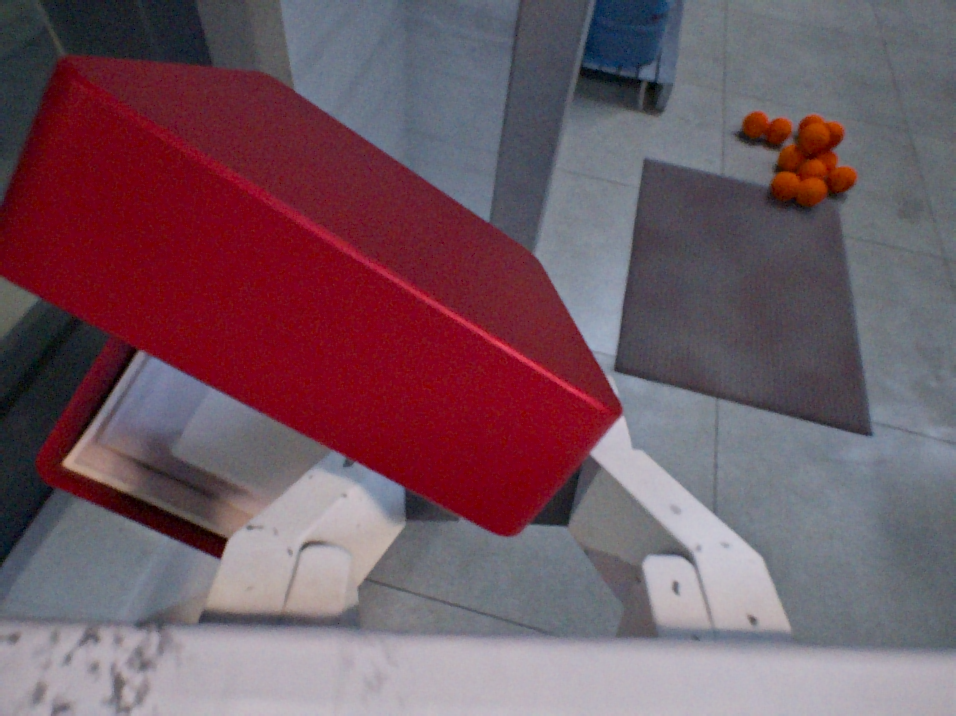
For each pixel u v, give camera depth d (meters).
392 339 0.061
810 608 1.079
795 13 2.411
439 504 0.069
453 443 0.066
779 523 1.167
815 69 2.171
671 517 0.072
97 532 0.310
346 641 0.052
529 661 0.051
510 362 0.063
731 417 1.297
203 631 0.053
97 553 0.304
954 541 1.175
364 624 1.005
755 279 1.532
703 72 2.096
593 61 1.887
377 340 0.061
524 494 0.069
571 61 0.522
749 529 1.155
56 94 0.052
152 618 0.360
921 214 1.746
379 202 0.081
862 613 1.082
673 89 2.019
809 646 0.054
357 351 0.061
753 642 0.055
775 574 1.109
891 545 1.160
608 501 0.080
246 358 0.061
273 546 0.067
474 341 0.062
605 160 1.770
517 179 0.632
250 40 0.348
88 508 0.317
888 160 1.886
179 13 0.326
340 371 0.062
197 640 0.052
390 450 0.066
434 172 0.655
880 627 1.071
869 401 1.351
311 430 0.065
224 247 0.057
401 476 0.068
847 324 1.470
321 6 0.374
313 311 0.060
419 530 1.102
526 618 1.031
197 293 0.058
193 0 0.334
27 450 0.304
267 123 0.079
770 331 1.437
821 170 1.717
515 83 0.550
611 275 1.507
